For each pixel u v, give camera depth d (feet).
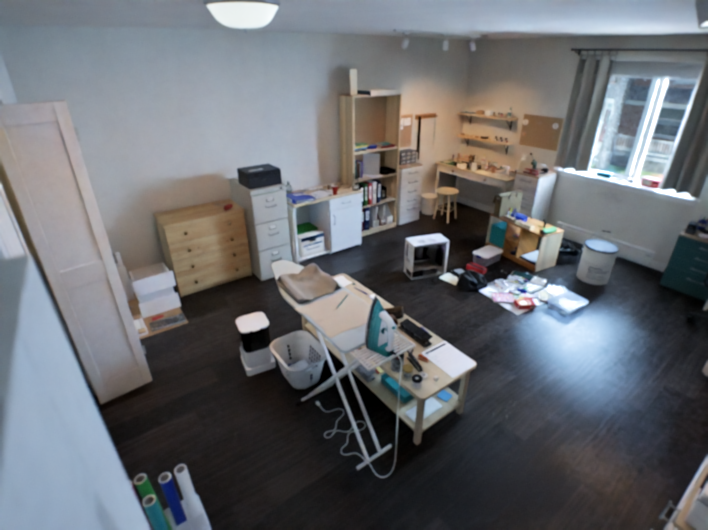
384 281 14.144
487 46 18.027
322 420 8.681
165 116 12.099
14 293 0.765
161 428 8.458
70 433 0.779
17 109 6.303
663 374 9.876
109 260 8.077
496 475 7.493
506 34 14.382
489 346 10.925
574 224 17.078
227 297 13.196
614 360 10.369
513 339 11.195
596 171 16.116
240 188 13.295
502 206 15.573
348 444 8.133
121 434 8.304
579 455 7.853
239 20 6.207
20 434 0.520
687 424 8.477
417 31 12.937
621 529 6.553
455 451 7.976
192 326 11.751
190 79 12.131
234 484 7.338
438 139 19.674
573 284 13.933
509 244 15.955
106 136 11.362
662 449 7.932
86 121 10.939
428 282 14.078
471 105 19.614
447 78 18.524
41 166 6.799
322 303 7.524
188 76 12.066
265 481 7.398
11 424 0.501
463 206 21.358
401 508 6.942
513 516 6.793
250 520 6.749
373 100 16.406
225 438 8.250
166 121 12.167
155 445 8.075
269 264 14.047
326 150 16.034
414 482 7.382
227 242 13.375
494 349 10.810
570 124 15.916
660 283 13.810
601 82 14.389
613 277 14.377
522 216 15.381
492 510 6.894
